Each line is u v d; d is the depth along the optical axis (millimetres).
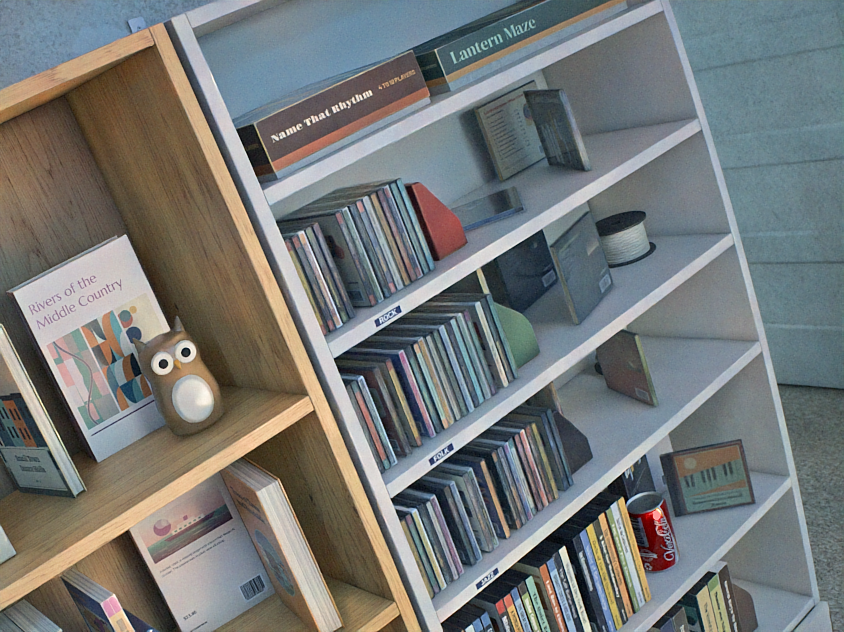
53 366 1244
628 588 1519
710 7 3009
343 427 1218
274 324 1163
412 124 1214
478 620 1379
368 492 1250
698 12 3056
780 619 1733
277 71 1439
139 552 1359
